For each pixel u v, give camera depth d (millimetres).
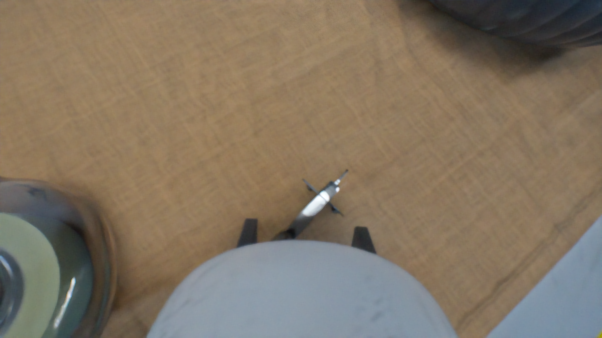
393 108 147
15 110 122
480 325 123
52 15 136
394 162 139
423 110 149
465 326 122
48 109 123
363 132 141
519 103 159
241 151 130
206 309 50
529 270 133
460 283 127
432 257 128
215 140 129
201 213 120
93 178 118
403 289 58
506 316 126
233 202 123
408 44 159
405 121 146
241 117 134
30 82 126
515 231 137
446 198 137
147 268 111
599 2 107
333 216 127
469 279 128
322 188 120
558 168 151
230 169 127
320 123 139
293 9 156
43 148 119
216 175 125
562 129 158
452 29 168
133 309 107
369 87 149
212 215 121
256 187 126
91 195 116
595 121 163
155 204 118
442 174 141
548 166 150
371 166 137
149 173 121
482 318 124
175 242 116
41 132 121
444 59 161
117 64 134
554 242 138
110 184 118
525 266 133
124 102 129
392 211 132
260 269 57
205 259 116
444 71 158
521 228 138
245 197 125
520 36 138
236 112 135
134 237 114
